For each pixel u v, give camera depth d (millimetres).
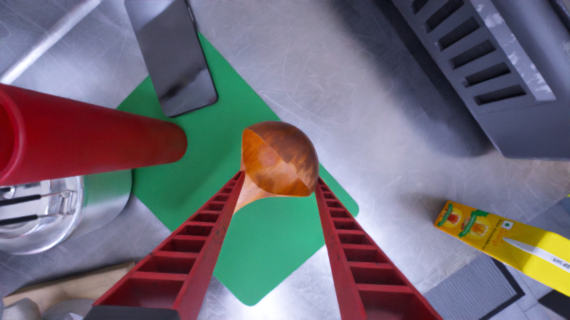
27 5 213
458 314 1214
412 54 246
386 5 242
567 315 1084
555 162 253
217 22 246
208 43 244
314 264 268
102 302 50
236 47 248
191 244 73
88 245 270
